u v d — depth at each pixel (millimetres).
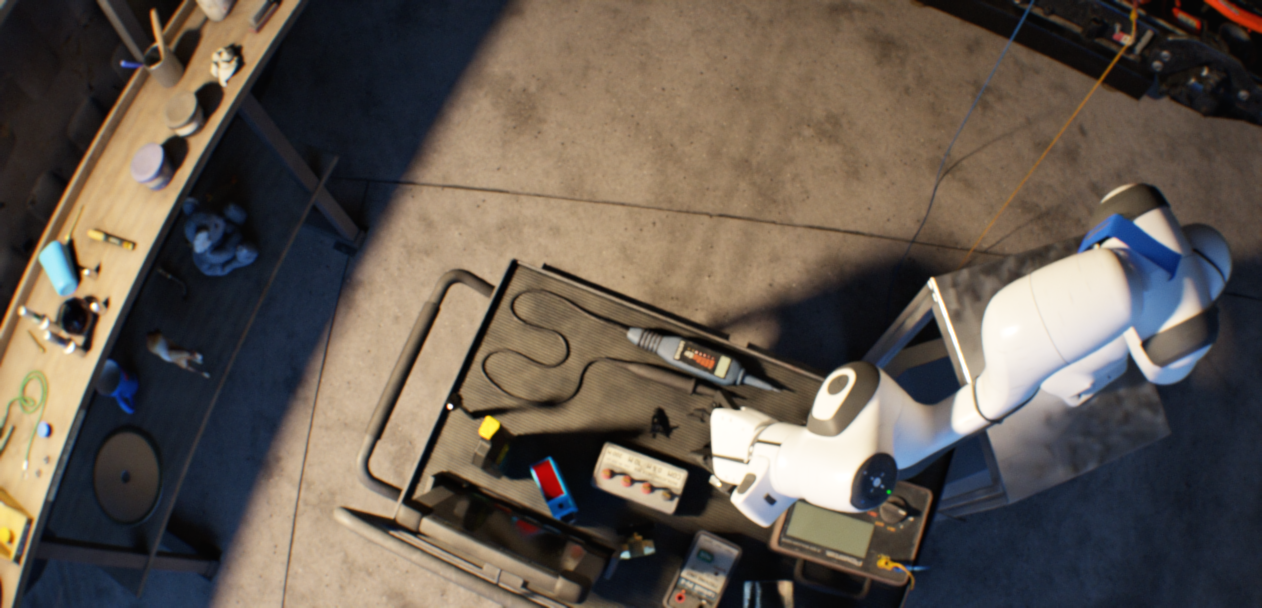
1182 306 794
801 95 2481
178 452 1756
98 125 1486
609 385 1345
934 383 1961
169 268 1896
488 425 1161
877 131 2448
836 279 2306
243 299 1873
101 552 1478
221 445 2139
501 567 973
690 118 2450
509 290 1390
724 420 1121
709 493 1295
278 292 2277
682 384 1326
